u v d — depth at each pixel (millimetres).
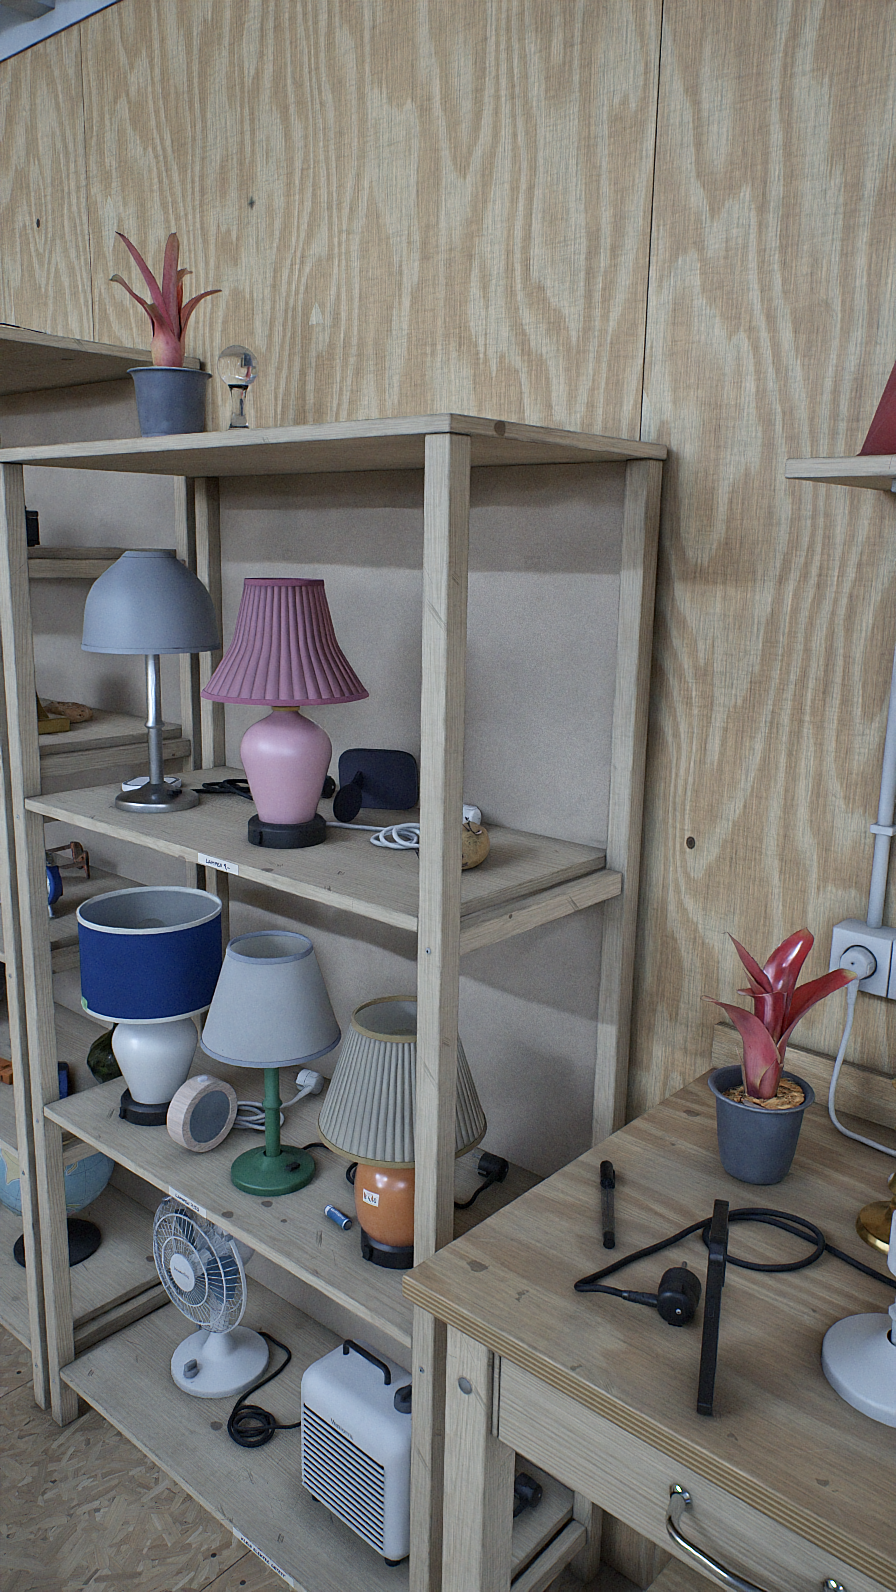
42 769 1854
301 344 1800
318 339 1774
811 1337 971
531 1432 1014
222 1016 1571
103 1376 1968
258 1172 1652
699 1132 1309
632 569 1410
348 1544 1646
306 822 1519
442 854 1194
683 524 1408
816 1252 1071
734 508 1361
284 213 1782
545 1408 998
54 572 1817
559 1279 1042
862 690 1292
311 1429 1668
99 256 2113
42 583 2373
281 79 1743
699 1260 1073
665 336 1387
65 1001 2573
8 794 1810
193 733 2063
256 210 1822
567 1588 1717
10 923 1853
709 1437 859
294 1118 1850
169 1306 2151
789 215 1267
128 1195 2516
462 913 1291
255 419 1897
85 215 2123
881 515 1249
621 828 1477
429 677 1167
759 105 1271
